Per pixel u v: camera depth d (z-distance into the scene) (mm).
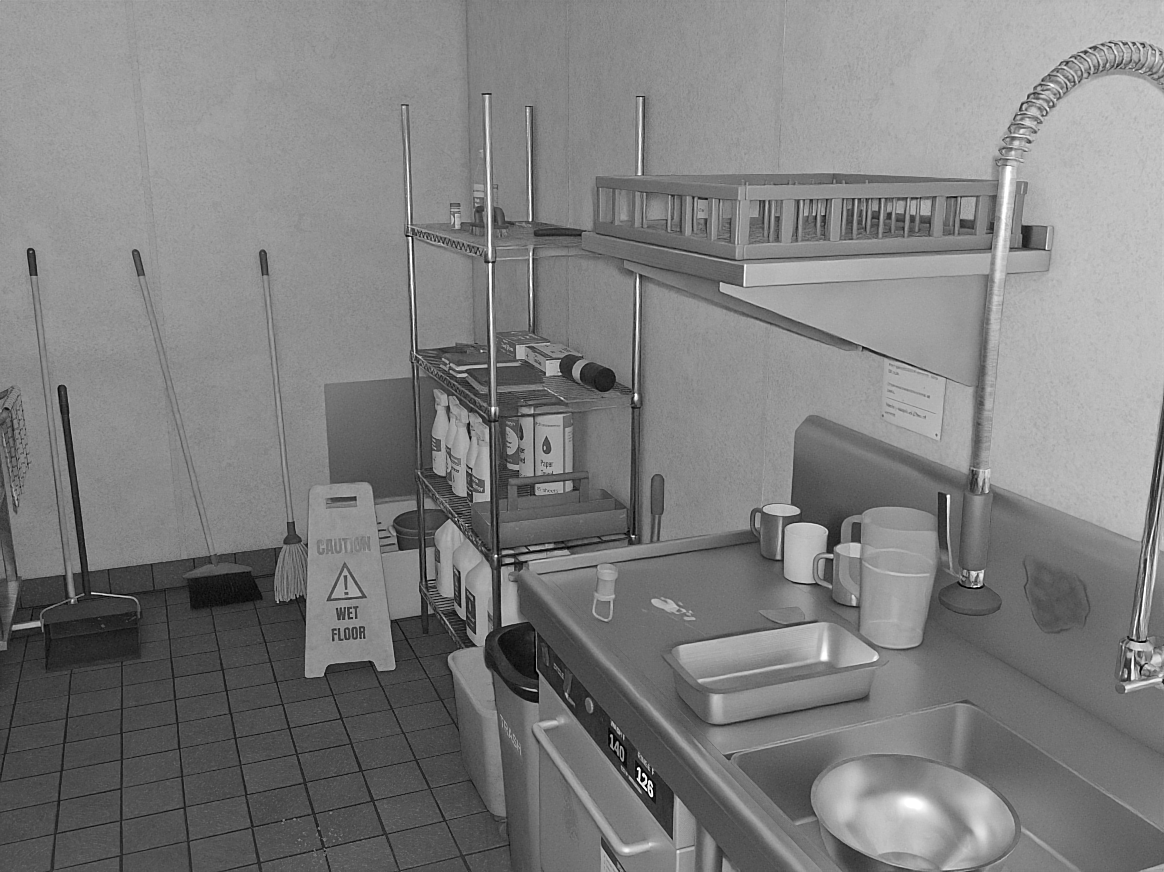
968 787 1486
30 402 4013
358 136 4213
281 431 4212
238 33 3970
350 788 3015
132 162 3944
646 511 3122
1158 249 1478
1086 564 1582
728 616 1929
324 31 4076
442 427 3691
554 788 2101
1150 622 1489
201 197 4058
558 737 2049
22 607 4172
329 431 4451
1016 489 1766
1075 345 1625
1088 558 1578
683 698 1630
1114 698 1559
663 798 1609
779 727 1563
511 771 2448
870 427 2109
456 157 4372
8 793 2990
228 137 4042
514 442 3769
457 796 2976
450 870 2675
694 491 2830
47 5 3730
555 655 2004
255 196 4127
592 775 1896
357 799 2965
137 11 3834
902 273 1556
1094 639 1582
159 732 3300
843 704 1626
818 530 2105
